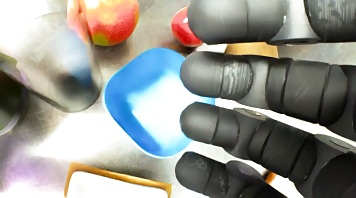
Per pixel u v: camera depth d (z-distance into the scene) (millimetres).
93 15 143
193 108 98
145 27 232
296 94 60
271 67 69
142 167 188
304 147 68
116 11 150
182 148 162
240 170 96
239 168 98
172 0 260
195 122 95
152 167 191
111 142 184
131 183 139
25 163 147
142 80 203
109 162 178
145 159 191
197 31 54
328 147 59
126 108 191
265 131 83
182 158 103
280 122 85
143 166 188
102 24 151
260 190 82
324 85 52
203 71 77
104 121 187
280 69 65
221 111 97
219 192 91
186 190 196
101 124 185
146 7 241
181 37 200
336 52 195
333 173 51
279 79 65
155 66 205
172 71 208
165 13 248
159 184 154
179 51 238
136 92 199
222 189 90
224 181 91
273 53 233
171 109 208
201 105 99
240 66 75
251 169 101
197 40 200
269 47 228
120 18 156
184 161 100
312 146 67
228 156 223
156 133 196
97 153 176
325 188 51
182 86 212
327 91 51
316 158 64
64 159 163
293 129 78
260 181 88
